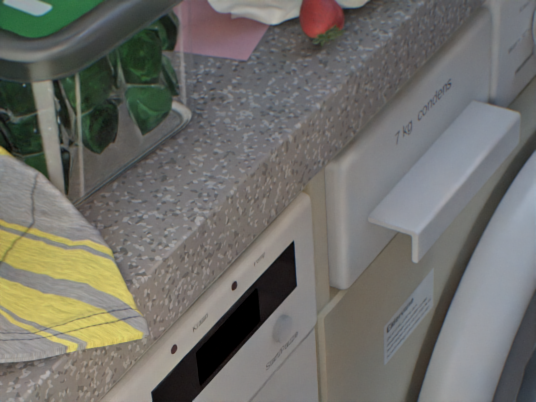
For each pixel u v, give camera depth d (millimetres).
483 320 1121
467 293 1125
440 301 1154
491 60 1056
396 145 965
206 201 754
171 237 737
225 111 807
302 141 802
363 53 835
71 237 734
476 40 1014
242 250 787
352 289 992
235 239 777
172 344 815
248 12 850
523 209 1136
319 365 997
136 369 800
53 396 686
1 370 681
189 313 827
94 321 693
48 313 698
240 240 782
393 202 972
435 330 1167
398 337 1083
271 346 913
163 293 736
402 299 1067
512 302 1126
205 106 812
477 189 1008
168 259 729
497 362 1133
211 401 872
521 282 1128
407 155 984
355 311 1008
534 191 1143
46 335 686
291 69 830
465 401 1129
